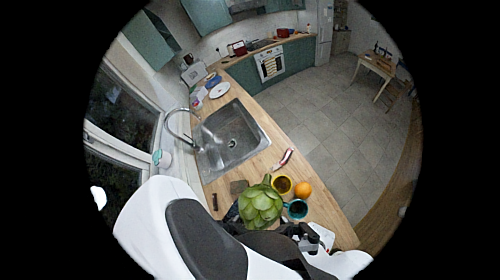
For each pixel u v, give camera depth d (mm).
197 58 1347
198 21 772
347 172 1011
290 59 1695
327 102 1556
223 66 1331
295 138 1467
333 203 336
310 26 1201
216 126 916
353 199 827
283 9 964
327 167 1145
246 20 1188
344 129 1263
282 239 55
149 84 559
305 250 64
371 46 1224
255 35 1497
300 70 2104
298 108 1679
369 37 1064
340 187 970
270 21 1319
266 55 1423
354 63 1811
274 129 601
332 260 80
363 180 867
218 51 1454
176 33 878
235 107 861
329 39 1417
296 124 1560
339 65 1914
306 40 1425
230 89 933
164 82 711
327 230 281
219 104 872
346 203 846
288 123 1610
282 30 1255
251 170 532
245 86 1791
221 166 749
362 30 1095
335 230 271
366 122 1151
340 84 1638
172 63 1093
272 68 1627
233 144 839
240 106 770
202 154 675
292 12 1205
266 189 173
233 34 1338
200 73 1265
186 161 573
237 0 759
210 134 913
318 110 1546
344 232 246
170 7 477
